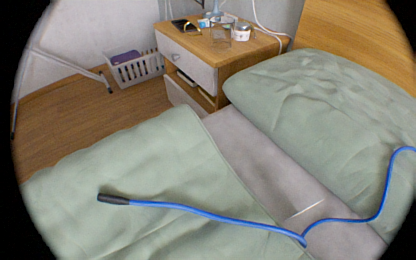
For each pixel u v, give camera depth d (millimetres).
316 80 366
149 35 1626
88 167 199
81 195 186
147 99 1277
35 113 1152
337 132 280
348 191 273
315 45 607
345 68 402
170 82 921
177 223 199
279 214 307
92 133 1048
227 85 434
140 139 230
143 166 220
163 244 187
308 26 594
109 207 195
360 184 253
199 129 262
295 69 398
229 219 205
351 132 274
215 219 206
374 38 451
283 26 716
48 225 167
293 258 184
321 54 476
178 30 709
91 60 1433
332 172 286
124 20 1412
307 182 352
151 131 241
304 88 356
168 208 208
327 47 577
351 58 530
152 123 249
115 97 1285
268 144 416
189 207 208
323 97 334
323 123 293
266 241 196
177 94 916
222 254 186
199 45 613
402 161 240
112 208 198
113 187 203
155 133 240
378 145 259
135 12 1427
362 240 272
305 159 325
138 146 225
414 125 298
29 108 1188
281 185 348
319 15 547
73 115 1148
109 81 1424
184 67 712
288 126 329
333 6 500
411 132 290
